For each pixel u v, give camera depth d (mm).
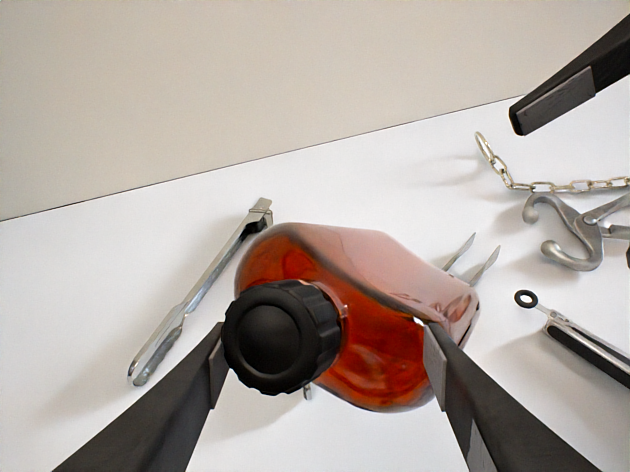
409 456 505
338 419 532
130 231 726
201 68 702
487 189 775
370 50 777
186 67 693
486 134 872
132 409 115
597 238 672
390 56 797
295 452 510
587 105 928
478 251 689
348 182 792
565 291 641
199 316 624
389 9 744
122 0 612
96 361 584
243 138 800
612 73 189
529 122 194
